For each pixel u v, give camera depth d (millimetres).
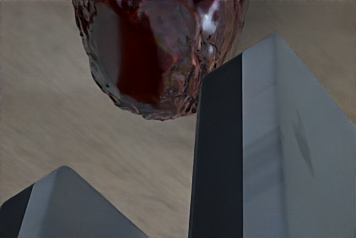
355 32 140
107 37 129
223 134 67
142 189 222
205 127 70
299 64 77
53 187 80
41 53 186
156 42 123
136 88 136
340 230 63
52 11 171
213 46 125
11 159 240
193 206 63
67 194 82
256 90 69
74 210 81
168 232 238
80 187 84
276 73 69
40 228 76
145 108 142
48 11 171
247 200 59
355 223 67
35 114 211
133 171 215
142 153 205
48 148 224
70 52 181
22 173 246
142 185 220
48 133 217
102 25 127
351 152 76
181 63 126
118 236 85
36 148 228
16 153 236
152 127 193
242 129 66
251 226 56
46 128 215
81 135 210
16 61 193
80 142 214
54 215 78
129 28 124
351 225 65
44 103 205
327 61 149
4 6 176
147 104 139
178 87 131
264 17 146
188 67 127
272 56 72
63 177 83
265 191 58
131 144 204
